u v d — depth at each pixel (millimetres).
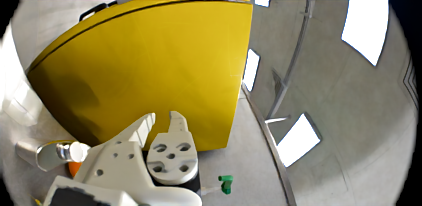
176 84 230
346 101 992
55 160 61
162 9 134
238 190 377
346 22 632
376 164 409
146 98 243
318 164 1485
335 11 742
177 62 198
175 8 136
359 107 782
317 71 1451
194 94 253
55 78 151
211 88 248
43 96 164
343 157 1001
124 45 159
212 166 441
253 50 3395
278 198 338
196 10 142
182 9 139
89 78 182
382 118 418
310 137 1656
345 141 1003
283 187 362
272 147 468
